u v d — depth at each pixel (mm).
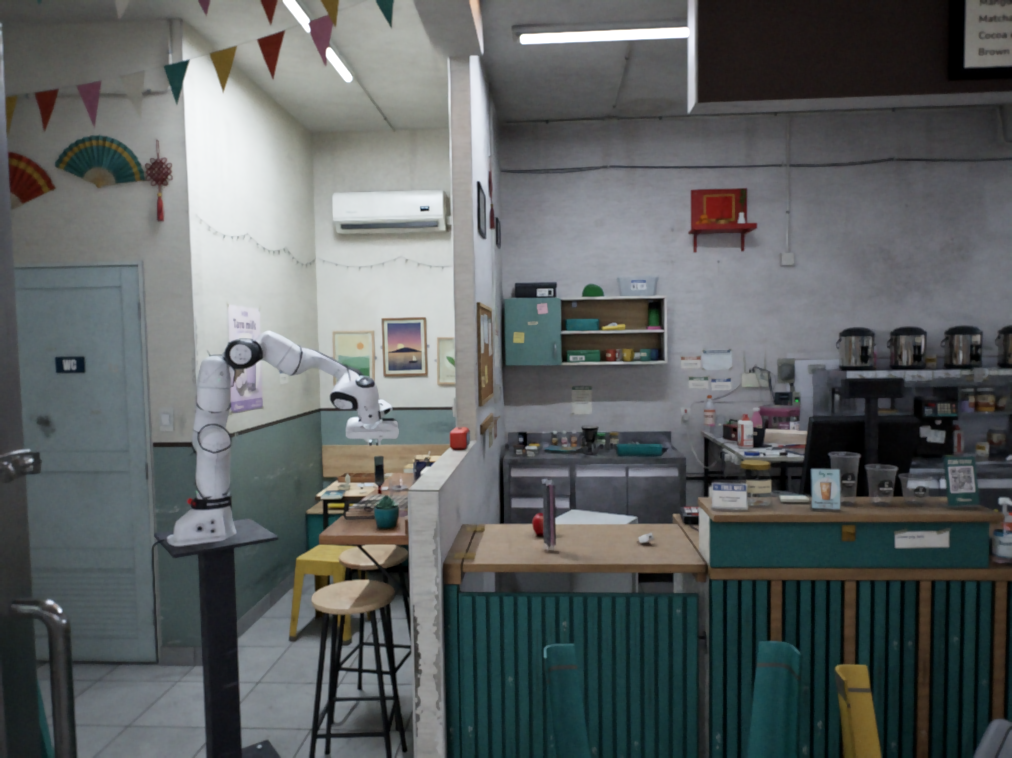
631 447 4718
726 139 5071
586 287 4995
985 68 2229
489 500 3984
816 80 2318
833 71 2314
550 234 5184
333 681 2740
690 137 5085
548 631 2278
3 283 895
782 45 2318
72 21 3409
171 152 3441
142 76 2963
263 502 4286
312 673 3480
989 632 2168
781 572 2190
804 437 4398
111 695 3291
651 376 5201
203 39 3614
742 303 5132
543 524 2405
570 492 4671
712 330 5156
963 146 4978
